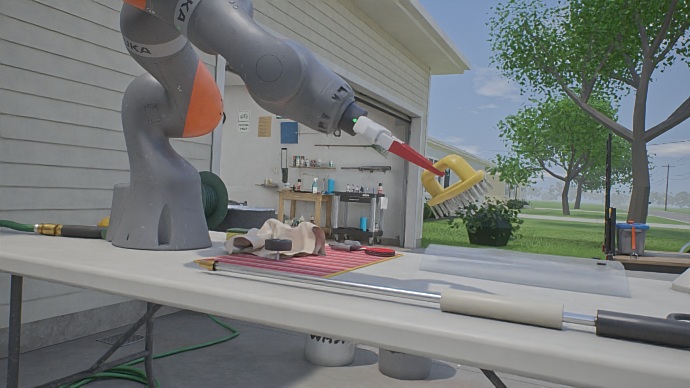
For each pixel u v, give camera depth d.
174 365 2.487
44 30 2.553
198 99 1.213
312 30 4.944
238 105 10.104
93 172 2.851
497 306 0.691
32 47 2.501
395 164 8.653
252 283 0.861
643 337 0.618
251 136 9.961
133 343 2.782
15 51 2.430
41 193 2.586
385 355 2.506
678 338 0.601
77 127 2.747
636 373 0.550
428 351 0.650
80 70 2.741
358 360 2.708
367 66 6.177
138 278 0.877
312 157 9.360
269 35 0.824
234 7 0.854
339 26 5.451
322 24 5.106
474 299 0.707
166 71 1.131
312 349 2.619
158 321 3.237
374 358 2.754
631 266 4.999
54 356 2.519
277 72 0.815
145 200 1.213
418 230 8.428
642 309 0.825
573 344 0.601
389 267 1.128
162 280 0.857
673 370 0.538
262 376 2.408
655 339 0.613
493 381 0.965
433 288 0.907
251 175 9.954
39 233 1.360
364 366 2.621
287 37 4.542
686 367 0.539
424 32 6.635
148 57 1.094
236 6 0.855
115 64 2.935
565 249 9.558
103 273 0.914
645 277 6.424
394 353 2.469
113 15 2.908
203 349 2.747
